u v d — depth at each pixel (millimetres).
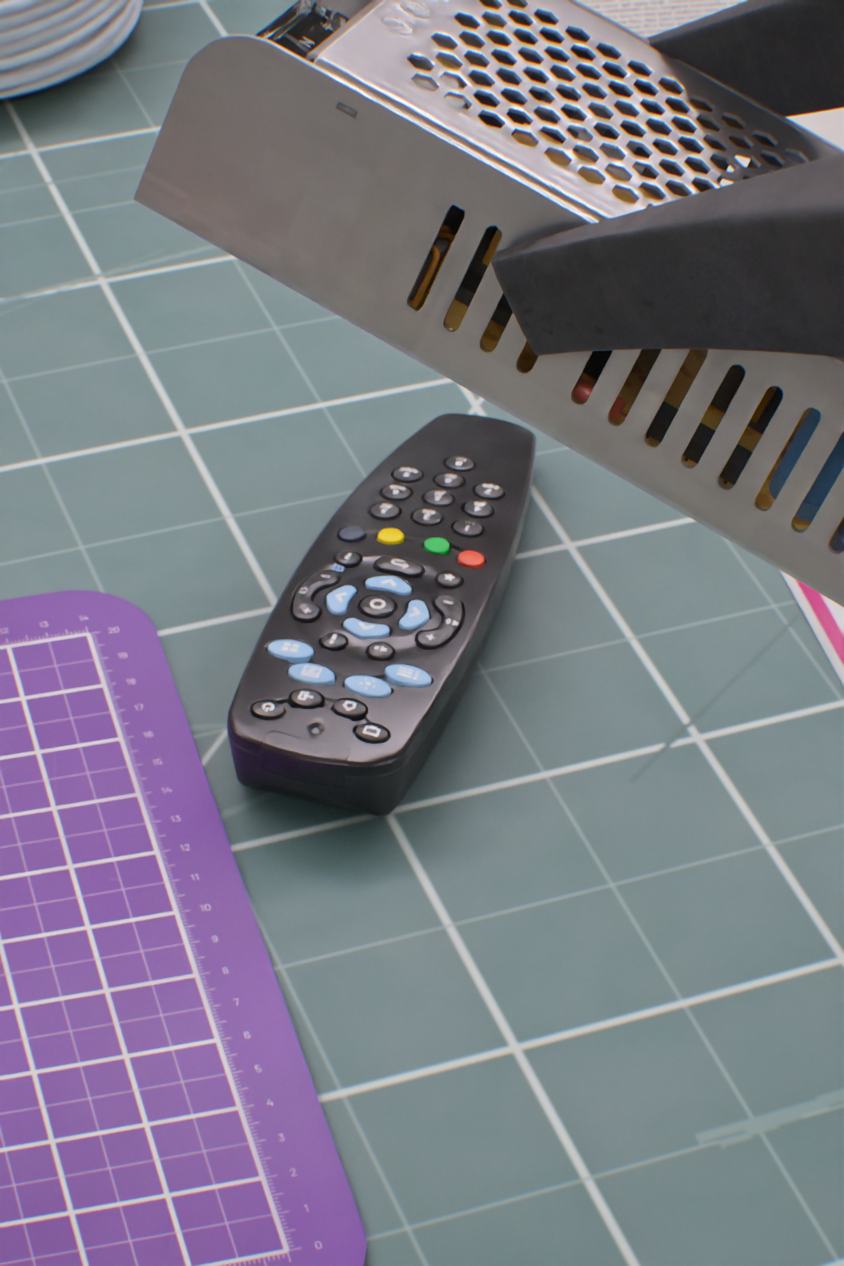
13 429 1050
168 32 1271
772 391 531
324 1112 816
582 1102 821
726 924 875
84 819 897
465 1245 782
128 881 878
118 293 1116
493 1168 802
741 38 548
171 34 1269
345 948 864
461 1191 796
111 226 1152
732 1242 784
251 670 911
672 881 888
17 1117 807
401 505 981
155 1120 808
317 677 906
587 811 910
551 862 893
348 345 1094
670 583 994
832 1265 779
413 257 516
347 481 1032
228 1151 801
